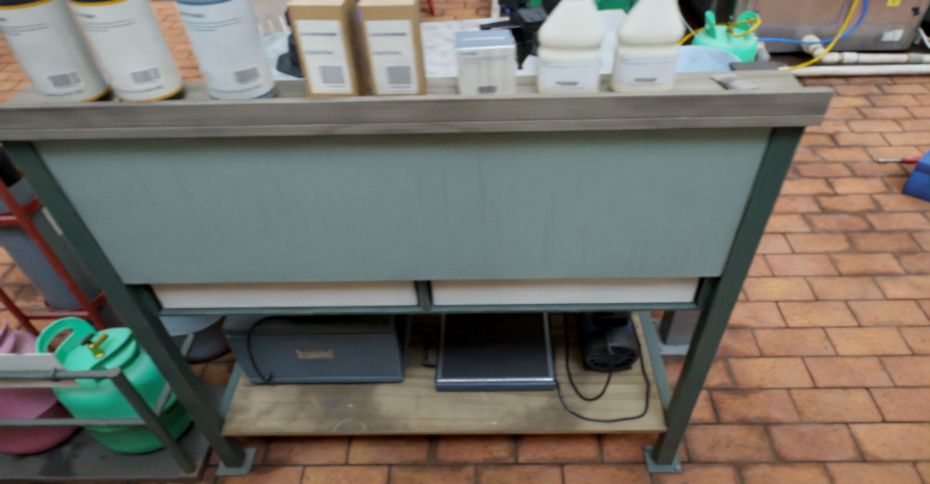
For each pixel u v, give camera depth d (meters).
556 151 0.945
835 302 2.086
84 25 0.841
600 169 0.968
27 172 0.973
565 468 1.661
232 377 1.702
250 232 1.069
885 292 2.115
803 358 1.916
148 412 1.431
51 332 1.505
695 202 1.015
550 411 1.575
